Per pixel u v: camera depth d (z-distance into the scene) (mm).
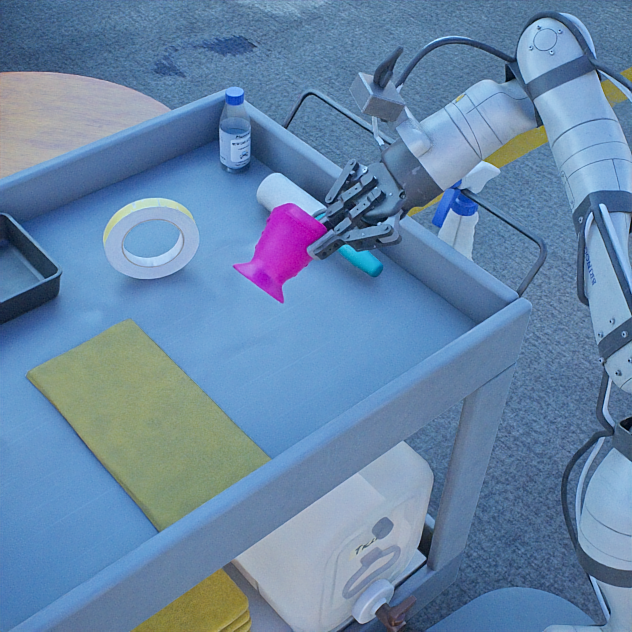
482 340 1172
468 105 1021
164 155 1496
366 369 1218
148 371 1188
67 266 1323
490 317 1197
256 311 1281
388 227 1036
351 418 1071
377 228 1045
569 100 969
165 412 1144
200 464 1095
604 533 980
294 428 1146
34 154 1937
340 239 1079
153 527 1041
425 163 1030
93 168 1415
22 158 1926
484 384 1258
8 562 1003
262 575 1407
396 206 1047
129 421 1133
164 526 1034
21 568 999
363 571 1429
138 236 1375
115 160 1435
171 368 1196
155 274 1311
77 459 1098
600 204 920
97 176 1429
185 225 1269
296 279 1329
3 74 2138
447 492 1425
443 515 1462
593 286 926
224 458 1102
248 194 1456
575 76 968
